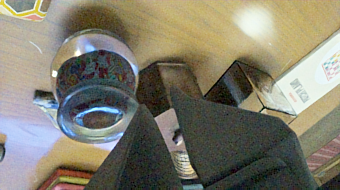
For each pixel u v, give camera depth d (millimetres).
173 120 246
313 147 3318
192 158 57
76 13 202
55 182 370
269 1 247
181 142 284
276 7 256
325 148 3599
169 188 94
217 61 297
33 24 195
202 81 317
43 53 220
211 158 52
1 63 212
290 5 258
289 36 297
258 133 50
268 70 338
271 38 291
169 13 229
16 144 308
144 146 94
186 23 243
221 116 66
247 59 309
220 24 255
